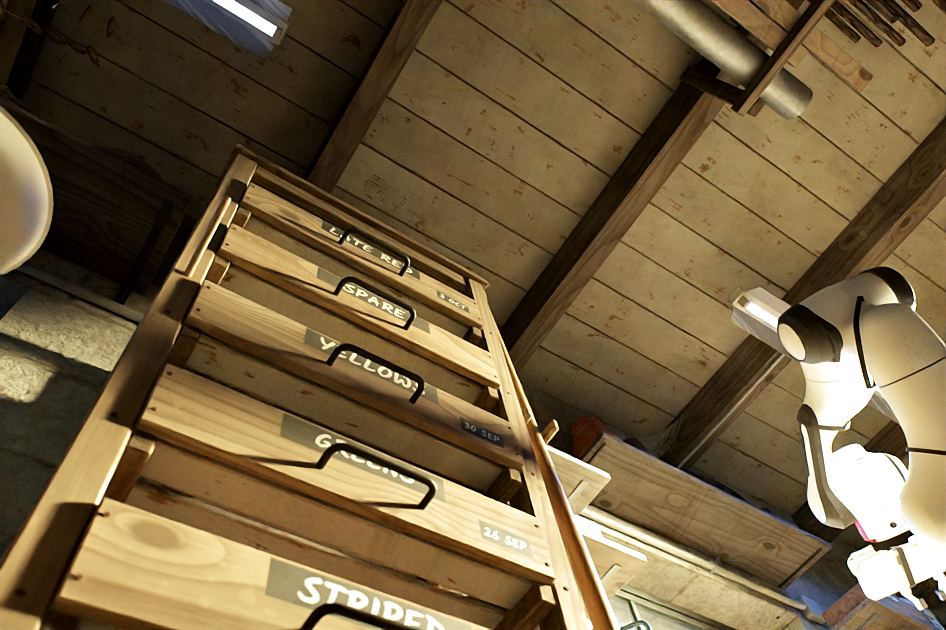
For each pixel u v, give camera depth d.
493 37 2.207
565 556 0.881
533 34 2.216
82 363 1.543
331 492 0.720
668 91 2.349
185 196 1.756
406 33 2.003
